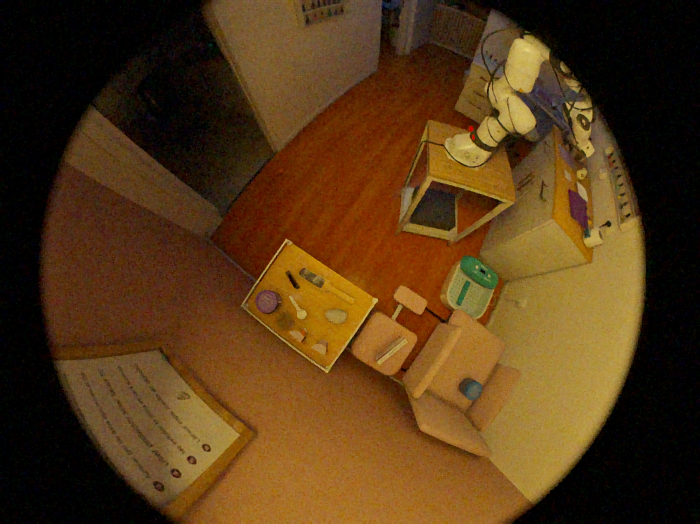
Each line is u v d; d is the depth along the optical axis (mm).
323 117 1773
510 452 480
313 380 606
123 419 105
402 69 1924
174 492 76
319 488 209
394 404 801
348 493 220
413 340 990
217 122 1898
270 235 1568
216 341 446
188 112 2043
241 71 827
